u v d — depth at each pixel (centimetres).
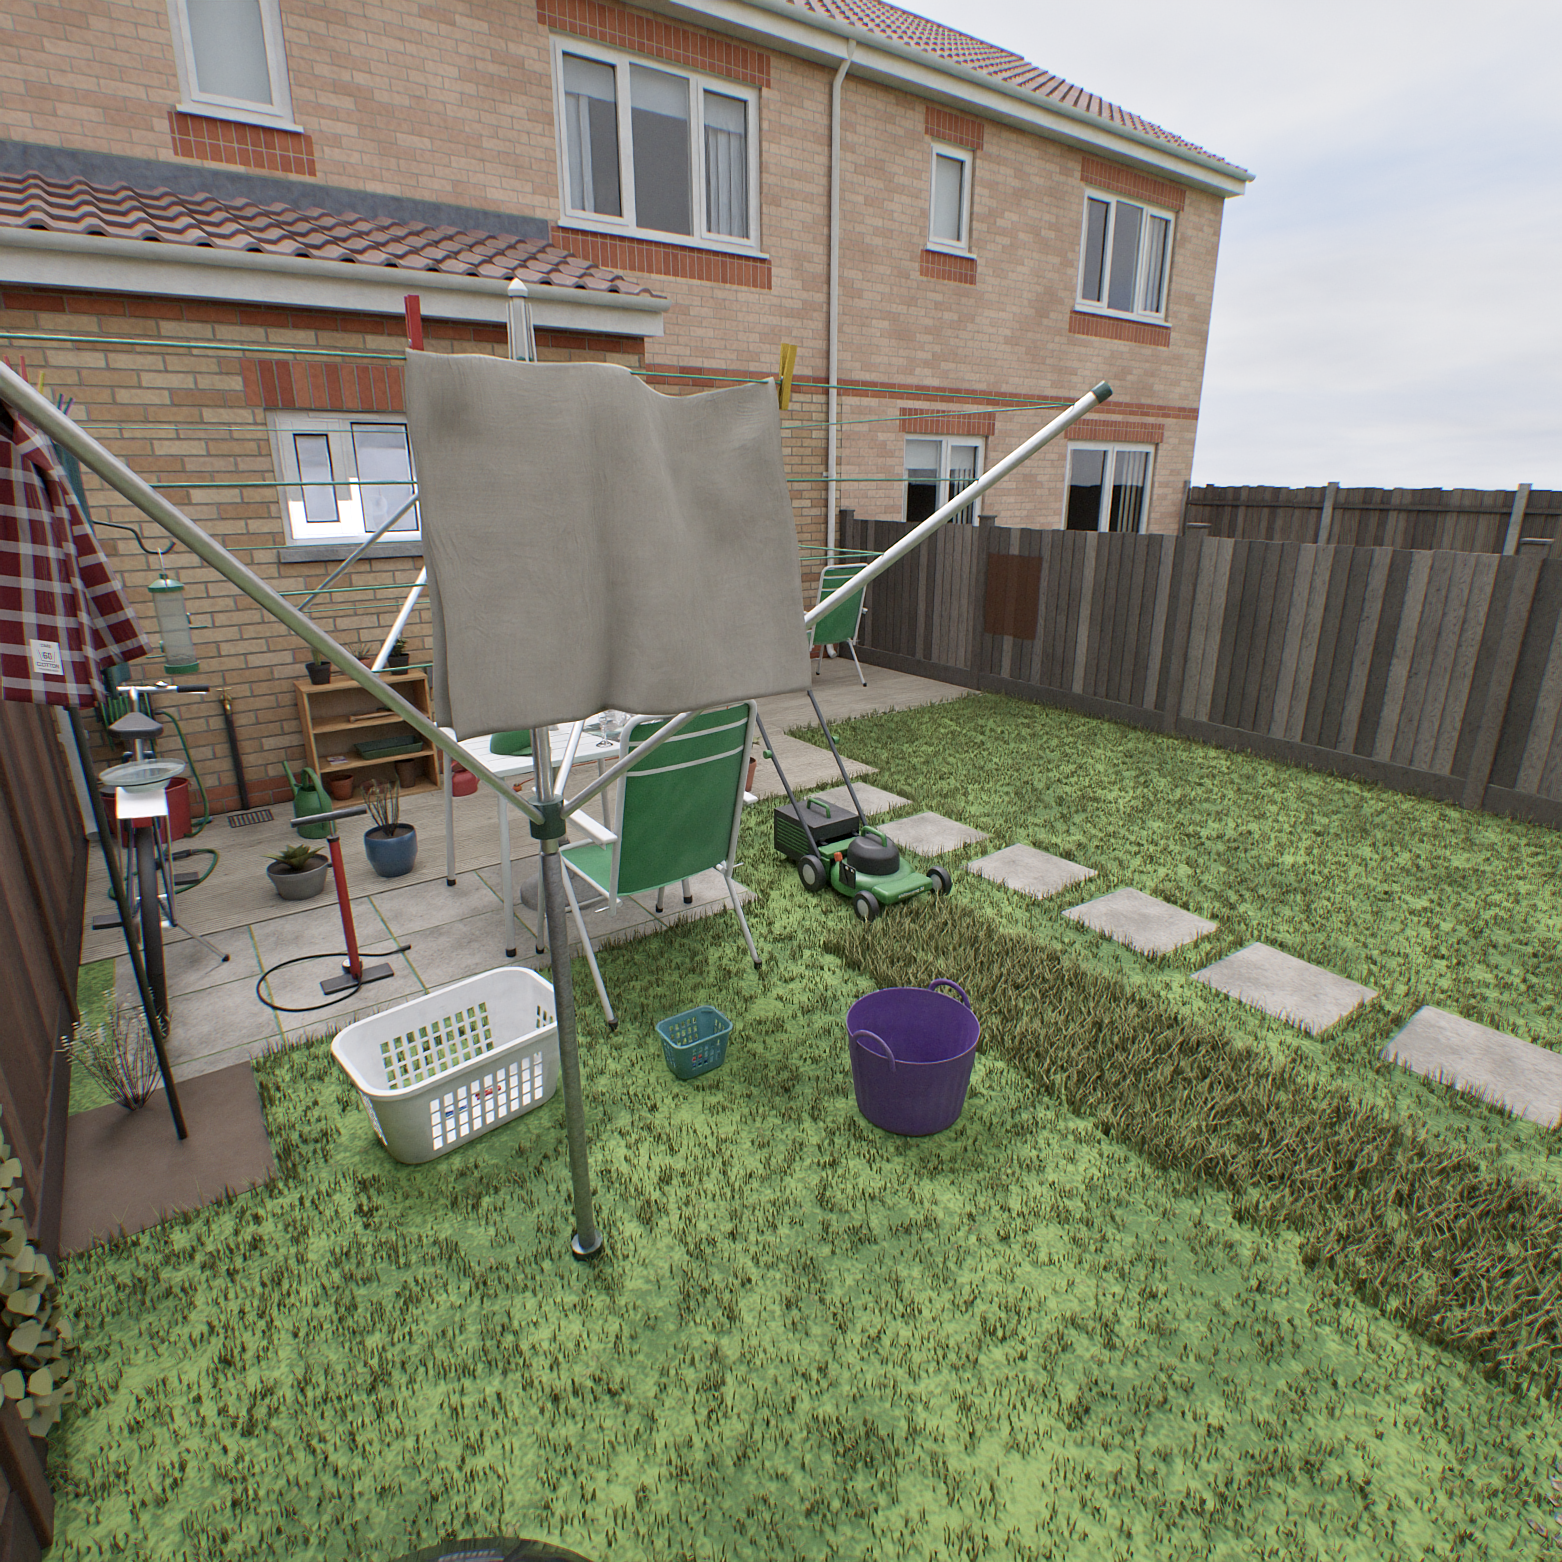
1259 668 548.6
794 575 106.9
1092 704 652.2
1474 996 298.2
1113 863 407.1
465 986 260.3
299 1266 197.9
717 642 106.3
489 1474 155.8
